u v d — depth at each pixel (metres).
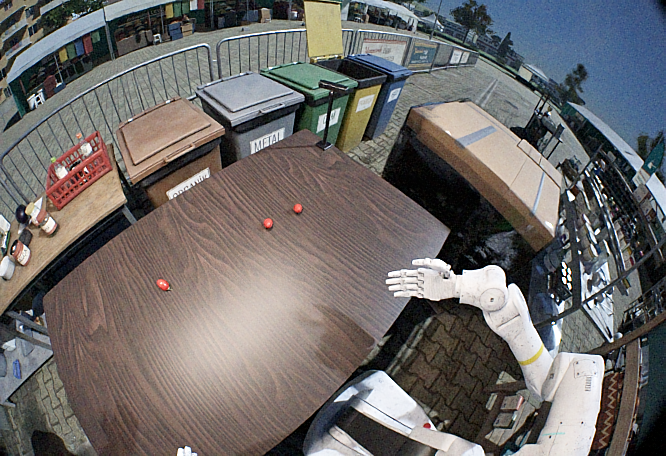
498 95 6.785
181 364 0.448
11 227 0.474
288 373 0.488
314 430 0.682
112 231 1.238
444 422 0.894
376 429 0.519
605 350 0.284
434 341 1.275
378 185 0.962
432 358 1.198
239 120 1.077
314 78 1.461
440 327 1.339
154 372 0.410
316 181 0.932
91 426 0.210
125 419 0.285
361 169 1.015
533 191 0.768
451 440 0.270
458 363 1.162
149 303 0.532
